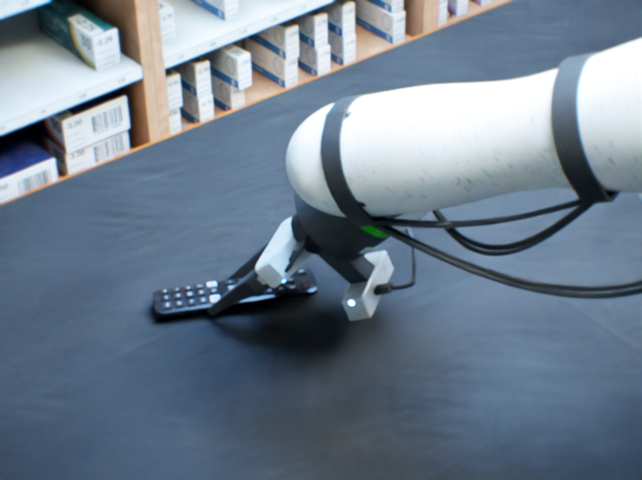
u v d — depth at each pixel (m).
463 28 1.937
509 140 1.027
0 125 1.744
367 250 1.322
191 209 1.589
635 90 0.952
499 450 1.273
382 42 2.228
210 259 1.512
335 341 1.399
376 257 1.397
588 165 0.991
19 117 1.758
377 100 1.113
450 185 1.070
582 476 1.245
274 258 1.342
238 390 1.342
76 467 1.261
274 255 1.342
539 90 1.019
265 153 1.683
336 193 1.122
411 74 1.835
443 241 1.534
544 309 1.436
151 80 1.875
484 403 1.323
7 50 1.895
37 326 1.424
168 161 1.671
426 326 1.416
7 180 1.830
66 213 1.586
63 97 1.791
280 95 1.795
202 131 1.726
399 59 1.868
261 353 1.386
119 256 1.519
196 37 1.919
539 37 1.913
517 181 1.047
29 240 1.545
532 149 1.017
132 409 1.322
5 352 1.391
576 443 1.279
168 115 1.926
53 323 1.427
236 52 1.988
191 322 1.426
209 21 1.957
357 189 1.112
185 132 1.724
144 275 1.491
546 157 1.013
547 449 1.273
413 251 1.374
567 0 2.003
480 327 1.414
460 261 1.118
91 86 1.814
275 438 1.288
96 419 1.312
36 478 1.251
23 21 1.963
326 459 1.266
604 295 1.059
